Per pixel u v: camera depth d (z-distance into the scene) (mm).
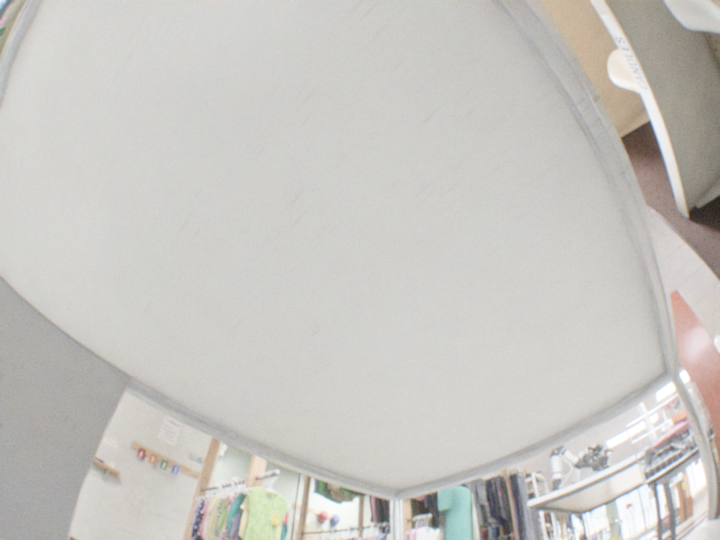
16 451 134
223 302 635
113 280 617
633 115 616
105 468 2210
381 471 1154
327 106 411
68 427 186
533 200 475
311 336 681
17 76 328
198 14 330
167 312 665
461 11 325
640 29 260
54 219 525
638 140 594
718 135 312
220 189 488
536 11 284
